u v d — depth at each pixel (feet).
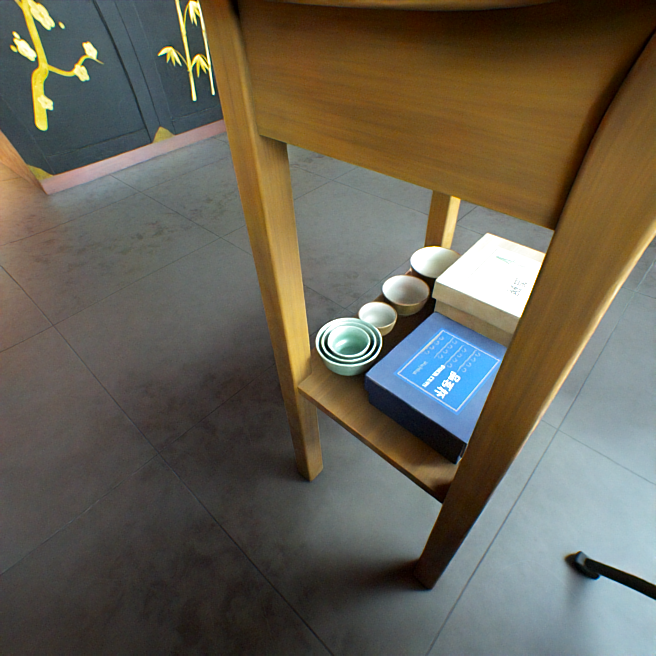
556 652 1.892
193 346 3.392
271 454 2.650
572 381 2.977
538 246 4.254
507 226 4.561
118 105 5.751
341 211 4.962
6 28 4.895
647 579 2.094
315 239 4.528
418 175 0.773
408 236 4.492
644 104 0.492
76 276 4.197
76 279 4.158
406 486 2.463
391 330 2.034
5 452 2.738
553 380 0.795
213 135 7.102
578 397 2.873
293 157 6.242
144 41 5.649
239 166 1.138
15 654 2.017
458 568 2.129
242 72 0.926
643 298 3.604
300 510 2.384
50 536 2.331
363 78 0.737
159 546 2.265
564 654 1.890
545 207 0.641
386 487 2.463
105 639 1.987
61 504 2.459
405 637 1.924
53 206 5.399
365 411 1.692
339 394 1.760
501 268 1.821
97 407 2.977
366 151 0.827
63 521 2.385
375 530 2.288
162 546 2.264
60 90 5.263
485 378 1.549
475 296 1.691
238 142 1.079
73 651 1.980
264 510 2.393
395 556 2.186
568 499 2.360
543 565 2.120
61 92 5.276
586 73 0.522
